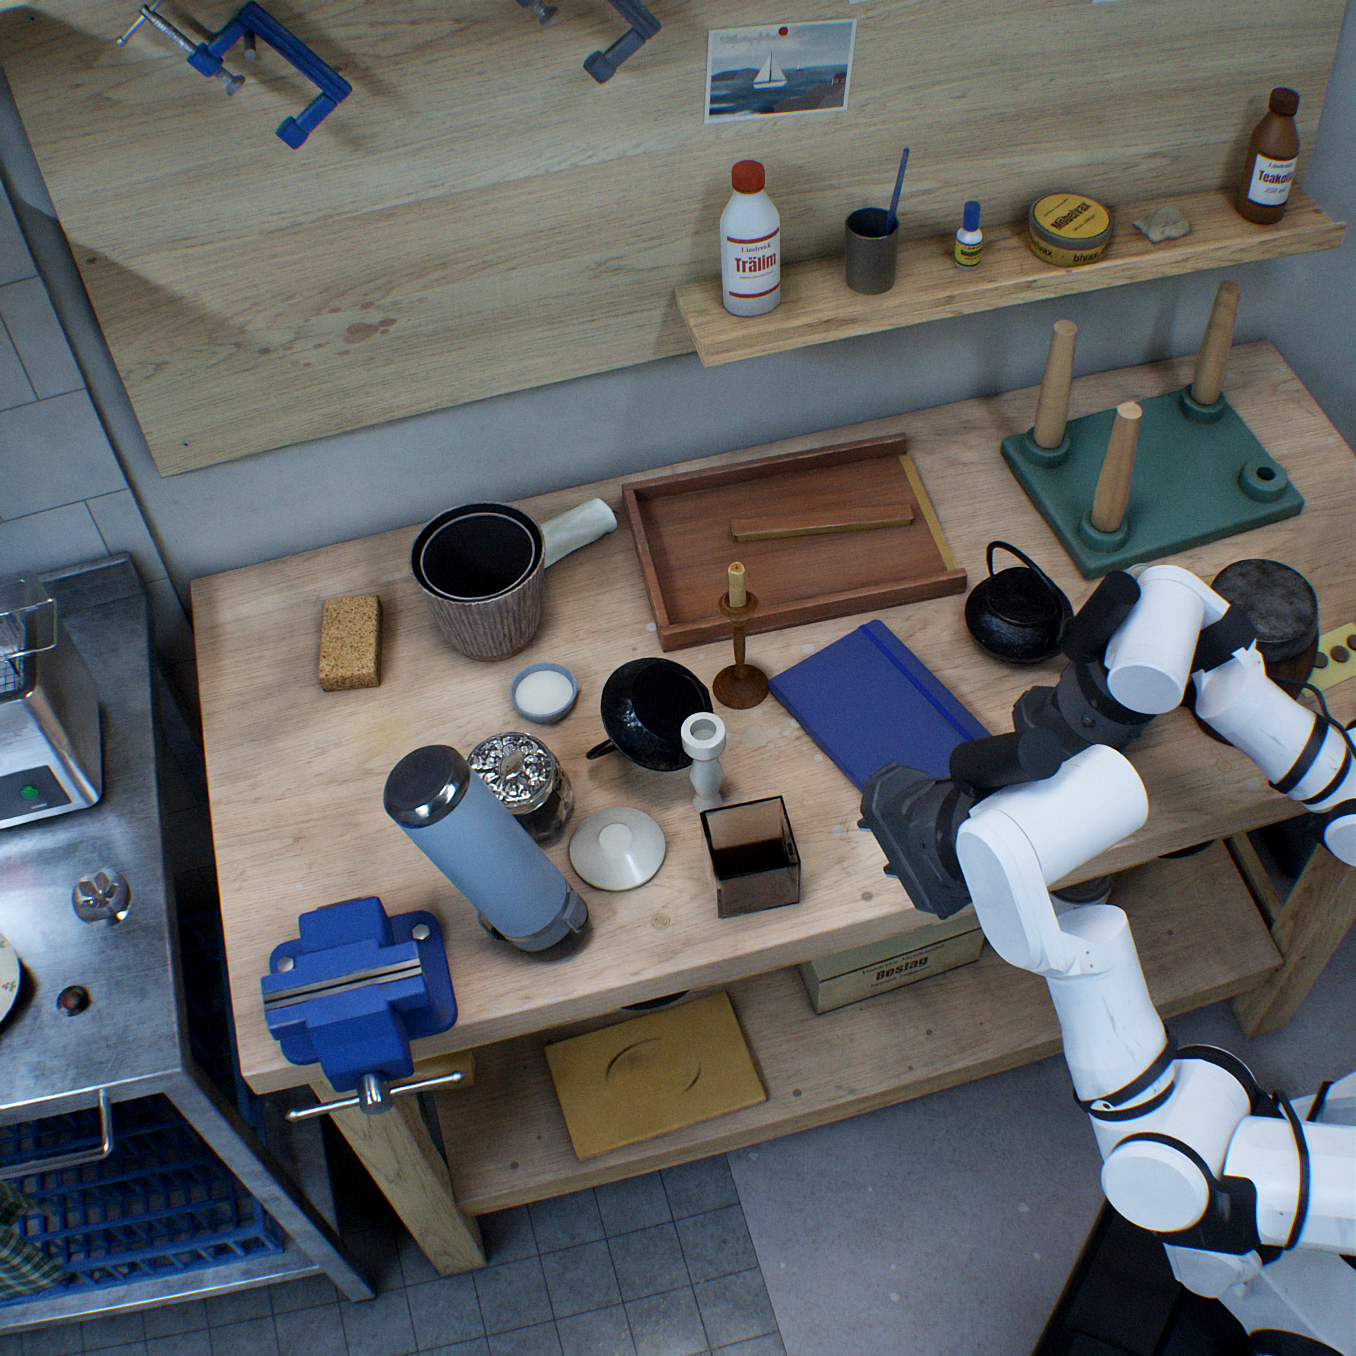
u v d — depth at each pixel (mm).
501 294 1567
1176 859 2194
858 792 1552
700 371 1747
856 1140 2221
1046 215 1603
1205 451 1779
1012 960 1005
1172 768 1545
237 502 1713
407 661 1687
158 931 1474
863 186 1575
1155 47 1514
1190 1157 981
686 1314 2076
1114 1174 1010
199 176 1363
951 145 1559
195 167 1354
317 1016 1296
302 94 1328
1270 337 1940
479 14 1314
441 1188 1854
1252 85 1581
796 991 2110
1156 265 1602
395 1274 2130
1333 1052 2241
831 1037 2064
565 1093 2018
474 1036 1447
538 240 1527
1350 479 1777
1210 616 1293
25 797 1501
